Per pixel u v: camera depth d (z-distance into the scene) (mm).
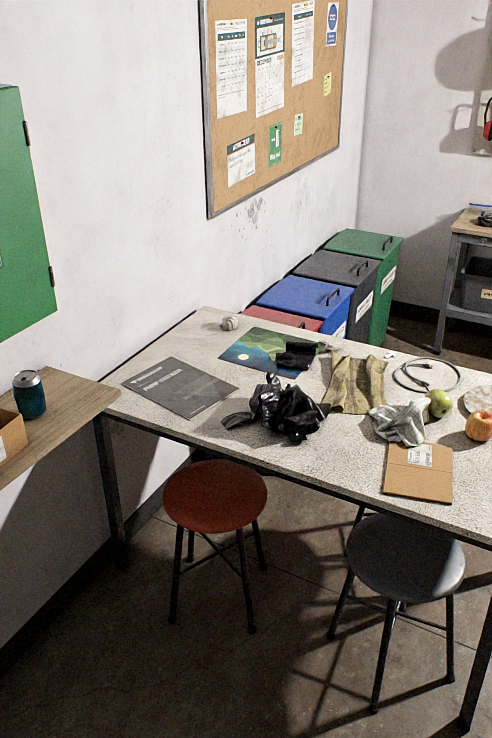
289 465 1665
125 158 1908
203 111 2198
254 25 2318
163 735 1827
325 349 2168
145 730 1840
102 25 1701
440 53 3226
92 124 1757
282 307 2759
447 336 3776
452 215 3559
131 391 1964
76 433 2019
